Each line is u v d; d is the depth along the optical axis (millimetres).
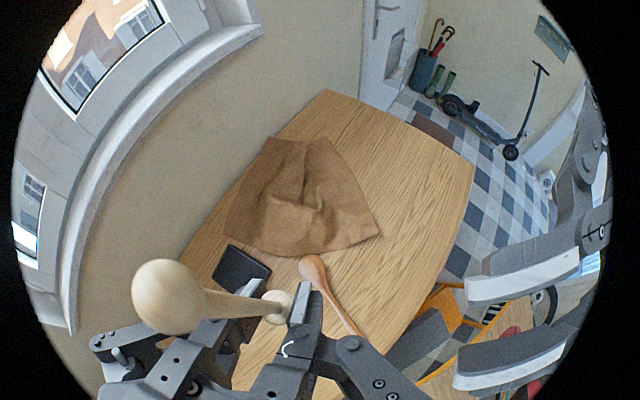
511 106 981
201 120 275
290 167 383
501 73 832
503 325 256
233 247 353
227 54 210
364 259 336
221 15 220
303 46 352
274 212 339
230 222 378
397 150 415
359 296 311
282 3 223
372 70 759
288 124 477
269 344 287
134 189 216
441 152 401
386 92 1196
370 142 430
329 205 360
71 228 113
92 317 132
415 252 327
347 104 485
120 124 165
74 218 118
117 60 124
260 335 296
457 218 337
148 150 212
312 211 330
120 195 193
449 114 1426
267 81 346
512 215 1017
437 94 1589
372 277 321
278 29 268
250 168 438
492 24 505
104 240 178
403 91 1624
